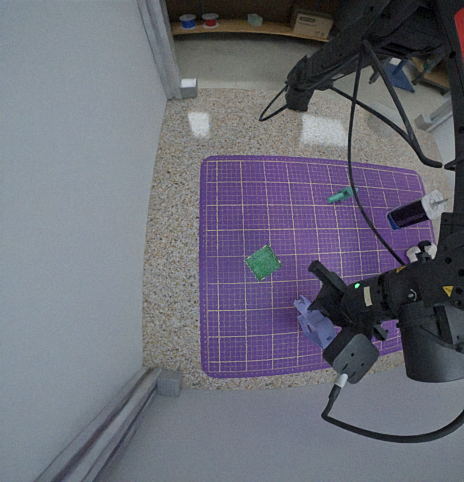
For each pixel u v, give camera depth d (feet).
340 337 0.593
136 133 1.004
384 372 1.041
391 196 1.301
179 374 1.036
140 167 1.108
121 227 0.923
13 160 0.331
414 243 1.231
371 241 1.233
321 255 1.215
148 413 0.780
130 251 1.026
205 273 1.193
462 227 0.321
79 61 0.470
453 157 1.275
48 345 0.428
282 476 0.444
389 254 1.215
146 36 0.893
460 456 0.317
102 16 0.500
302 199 1.285
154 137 1.287
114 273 0.853
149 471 0.449
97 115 0.638
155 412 0.796
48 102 0.399
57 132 0.459
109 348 0.753
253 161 1.335
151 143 1.244
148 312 1.153
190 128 1.400
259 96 1.471
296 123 1.419
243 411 0.848
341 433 0.607
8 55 0.247
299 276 1.190
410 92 4.936
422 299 0.402
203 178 1.309
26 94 0.325
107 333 0.754
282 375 1.079
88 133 0.606
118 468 0.435
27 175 0.379
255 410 0.853
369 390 0.883
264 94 1.477
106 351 0.726
